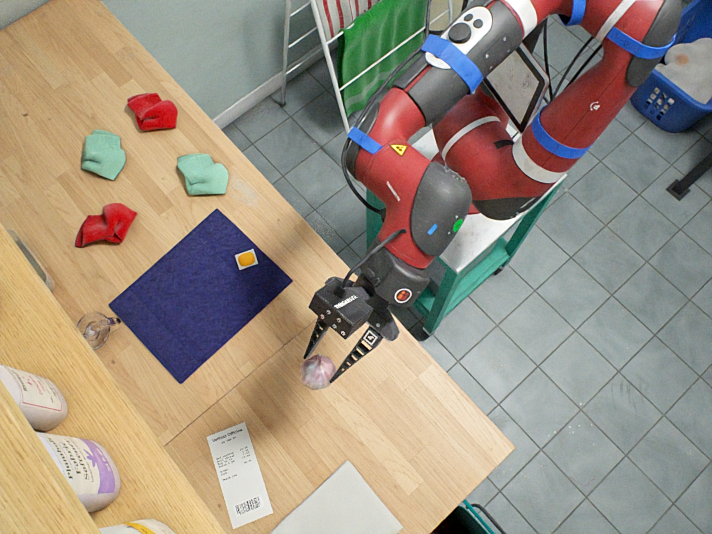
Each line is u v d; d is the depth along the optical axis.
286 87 2.520
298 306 1.242
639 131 2.419
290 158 2.400
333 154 2.404
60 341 0.819
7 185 1.352
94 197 1.338
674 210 2.294
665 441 1.999
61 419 0.771
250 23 2.121
